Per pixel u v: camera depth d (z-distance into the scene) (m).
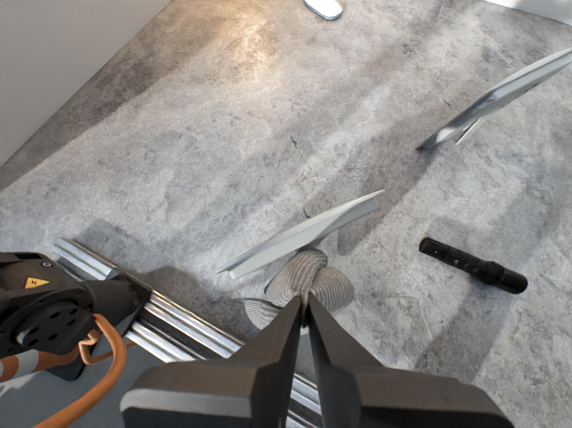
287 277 0.134
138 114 0.381
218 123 0.372
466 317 0.269
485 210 0.315
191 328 0.253
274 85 0.398
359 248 0.299
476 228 0.306
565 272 0.285
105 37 0.404
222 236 0.307
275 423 0.058
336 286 0.142
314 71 0.409
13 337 0.143
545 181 0.329
